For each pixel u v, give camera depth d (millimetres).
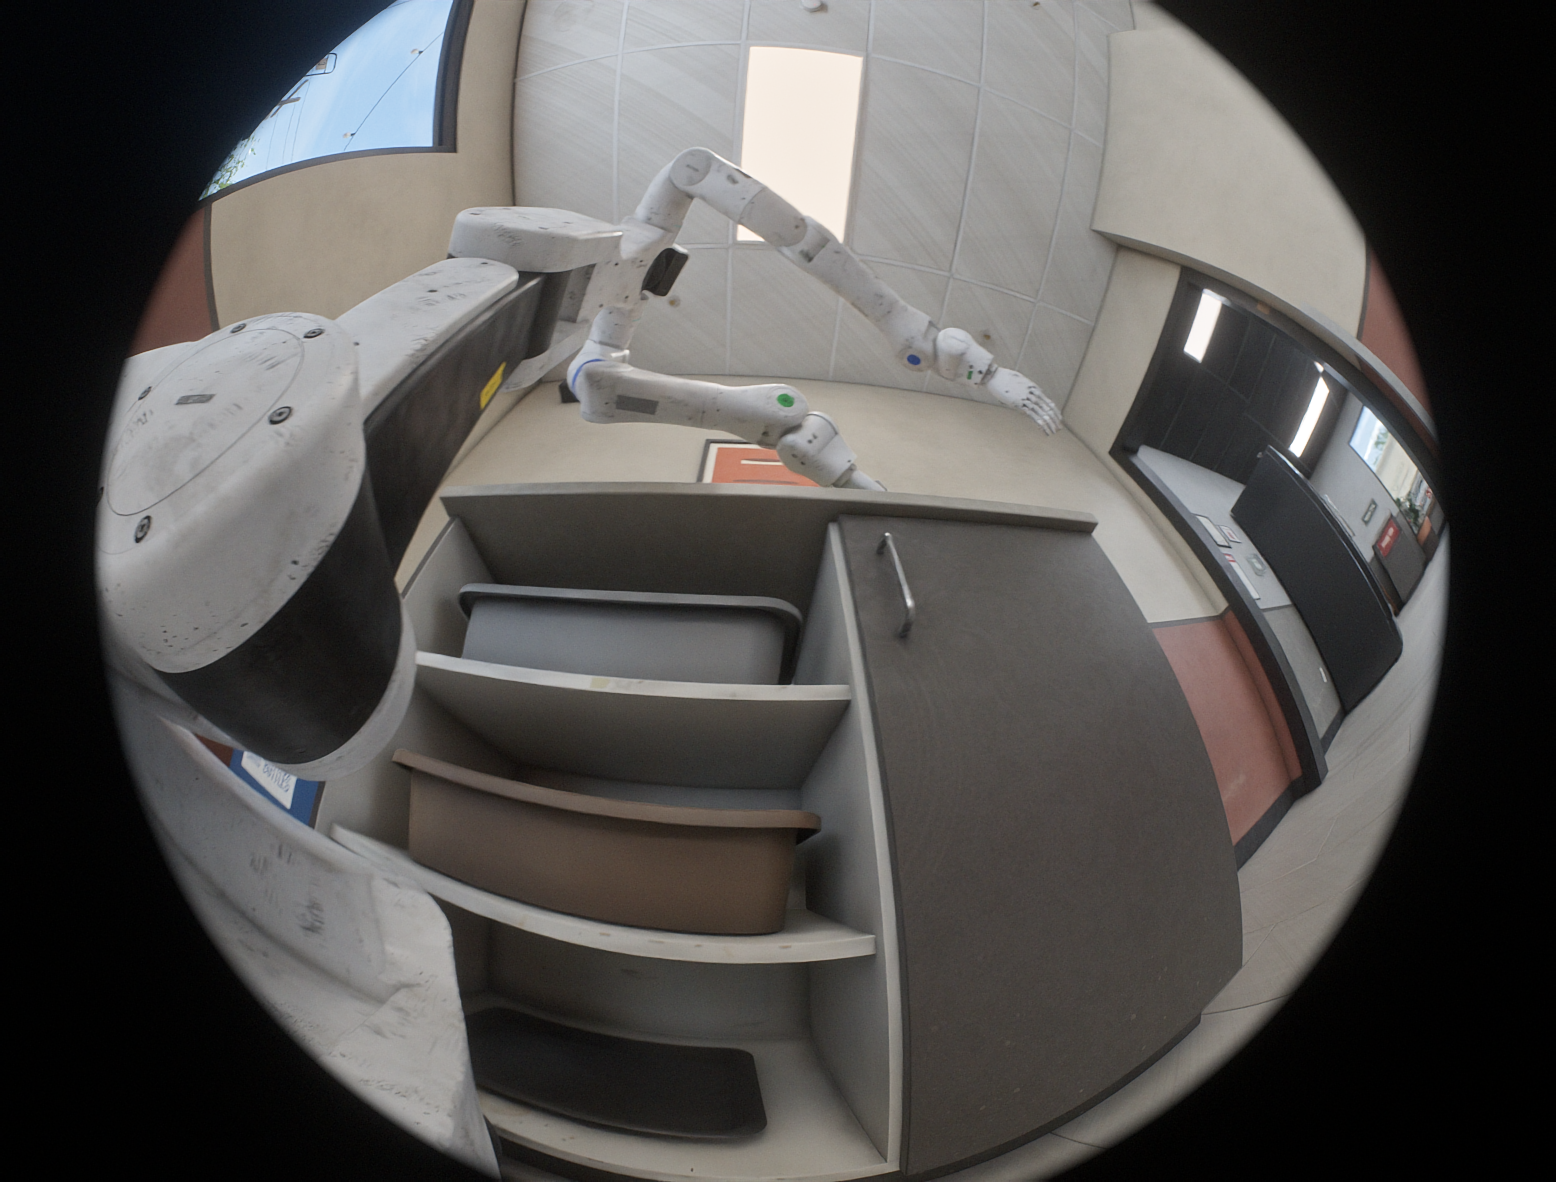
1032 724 347
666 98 1057
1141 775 291
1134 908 188
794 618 545
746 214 540
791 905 566
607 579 662
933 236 1618
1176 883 189
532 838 307
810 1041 351
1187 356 1800
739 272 1806
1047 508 589
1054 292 1739
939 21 600
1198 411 2111
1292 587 1232
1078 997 139
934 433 1892
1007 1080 92
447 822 293
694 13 648
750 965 479
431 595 480
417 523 201
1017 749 329
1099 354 1855
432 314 165
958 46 716
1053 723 347
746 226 569
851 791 380
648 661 472
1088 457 1994
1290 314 433
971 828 278
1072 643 421
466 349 200
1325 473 1898
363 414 113
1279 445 2091
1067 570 515
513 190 1295
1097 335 1833
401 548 181
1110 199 1120
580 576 656
